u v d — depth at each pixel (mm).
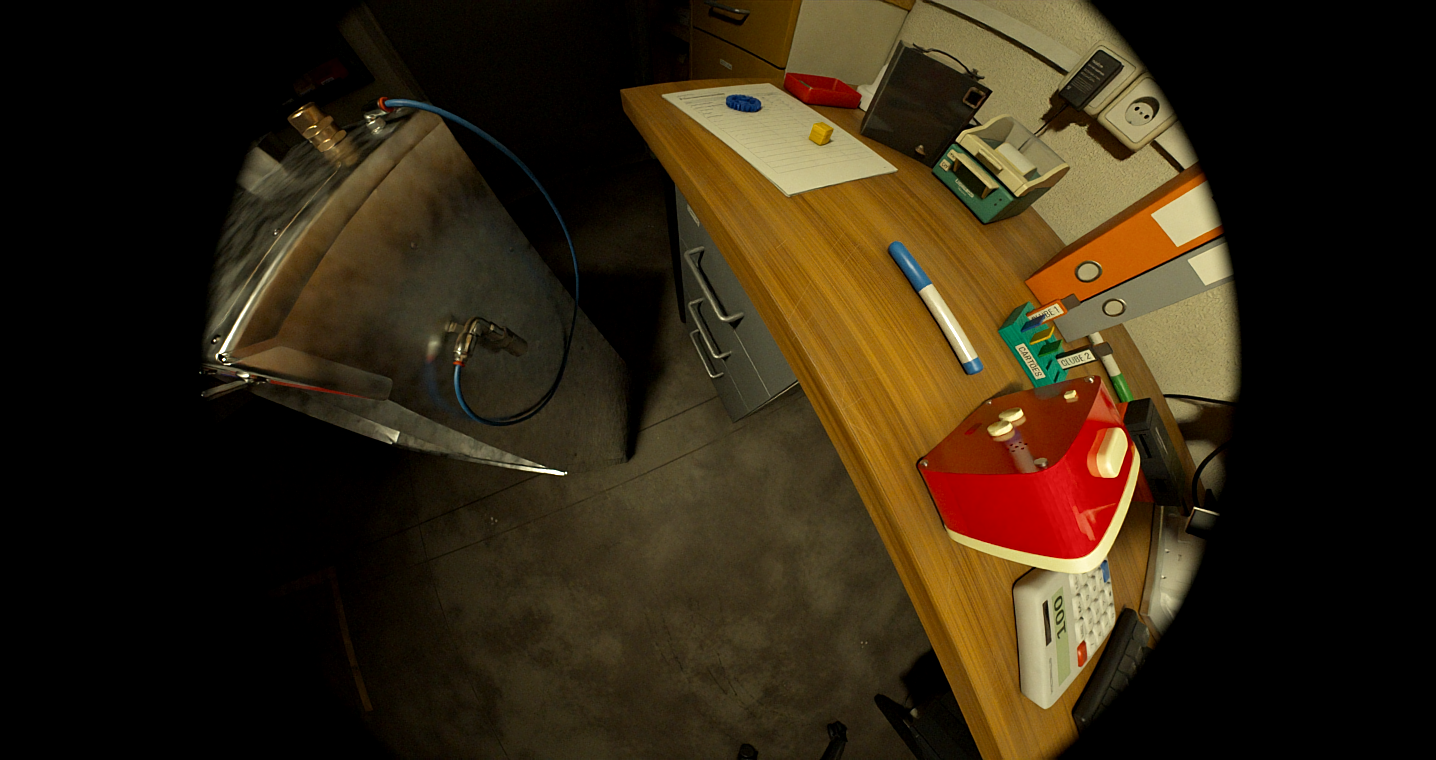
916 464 147
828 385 161
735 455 839
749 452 846
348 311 99
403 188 119
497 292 237
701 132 254
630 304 994
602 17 689
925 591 125
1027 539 76
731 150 244
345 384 99
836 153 264
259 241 61
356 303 103
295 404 206
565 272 1022
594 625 610
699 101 286
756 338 357
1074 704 82
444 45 517
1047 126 255
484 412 226
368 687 380
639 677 565
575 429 442
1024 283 231
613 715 507
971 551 129
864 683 588
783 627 656
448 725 400
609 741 471
